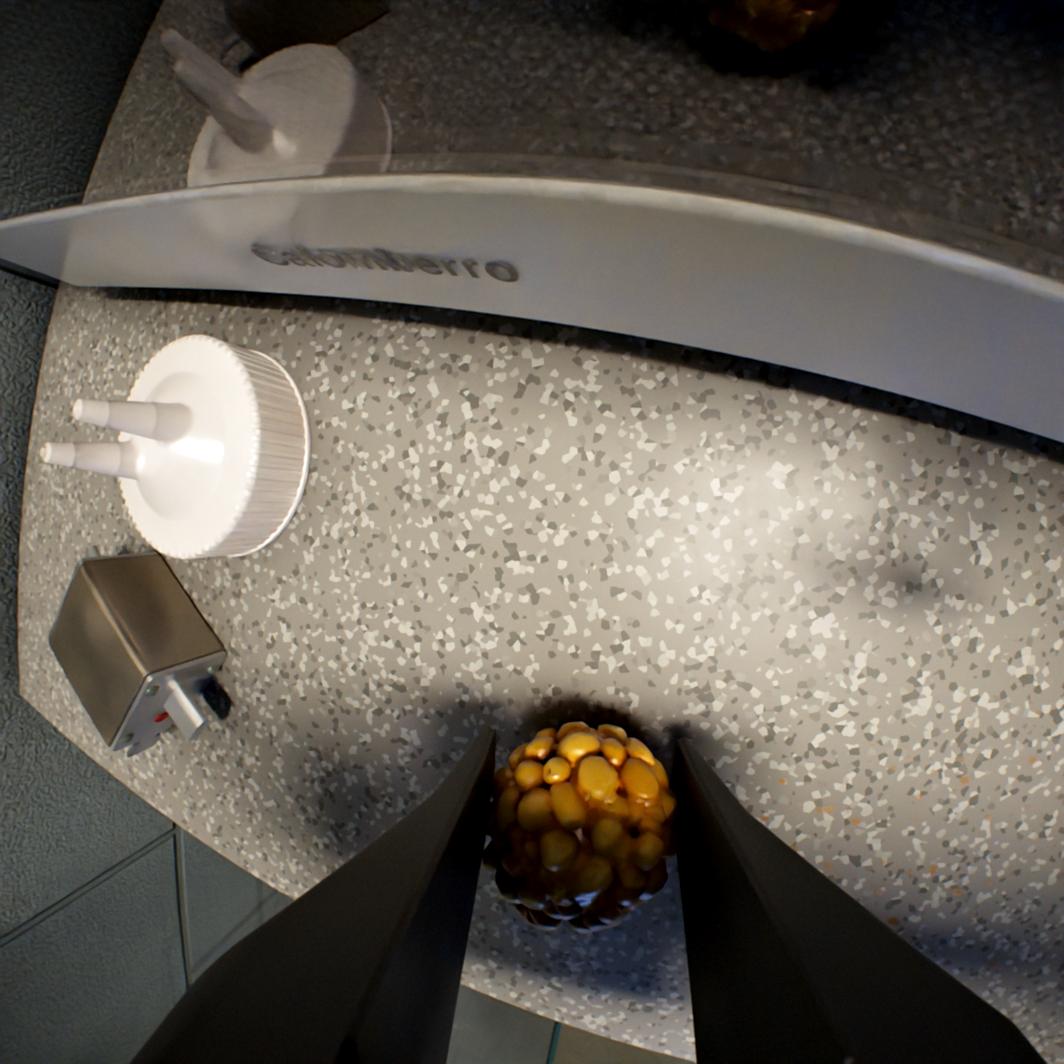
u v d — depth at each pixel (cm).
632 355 10.7
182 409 10.5
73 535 15.7
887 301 5.2
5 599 17.1
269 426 11.3
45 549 16.3
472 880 7.9
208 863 33.3
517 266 7.1
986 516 9.1
